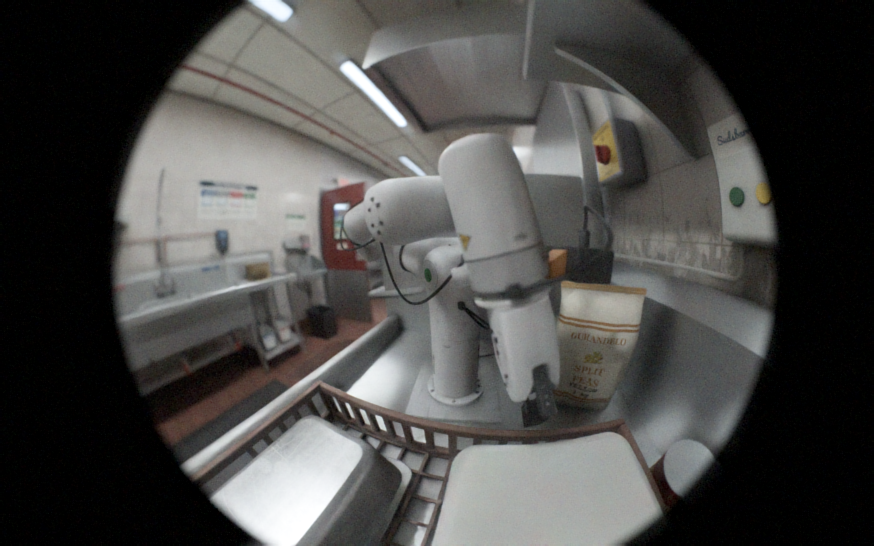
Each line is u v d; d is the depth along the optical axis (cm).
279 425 14.7
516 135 200.8
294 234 207.3
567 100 40.4
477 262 14.7
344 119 180.0
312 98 123.4
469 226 14.3
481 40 45.1
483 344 57.1
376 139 249.2
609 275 13.3
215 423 38.7
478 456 11.1
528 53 17.5
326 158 243.3
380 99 148.6
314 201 235.9
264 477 5.4
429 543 6.0
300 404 19.6
